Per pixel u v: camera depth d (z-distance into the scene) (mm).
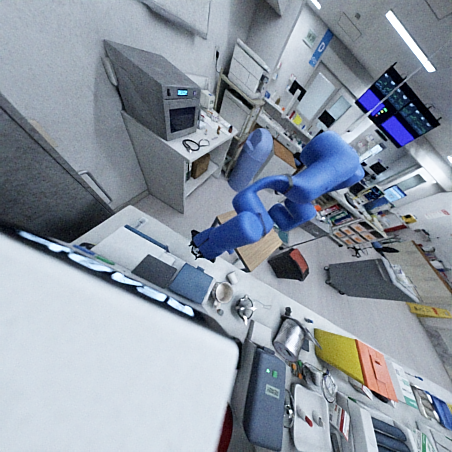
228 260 1570
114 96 716
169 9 707
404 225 4443
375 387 429
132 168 1097
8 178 262
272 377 372
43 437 74
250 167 1837
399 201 4987
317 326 682
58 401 81
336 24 2617
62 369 86
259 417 318
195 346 123
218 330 156
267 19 1333
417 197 4665
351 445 454
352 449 448
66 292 103
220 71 1311
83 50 540
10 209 289
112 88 690
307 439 432
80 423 80
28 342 85
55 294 100
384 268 1655
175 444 93
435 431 637
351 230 2661
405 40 1739
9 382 77
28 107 502
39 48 456
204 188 1982
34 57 457
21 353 82
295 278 1484
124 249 340
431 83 1997
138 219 524
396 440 507
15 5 387
